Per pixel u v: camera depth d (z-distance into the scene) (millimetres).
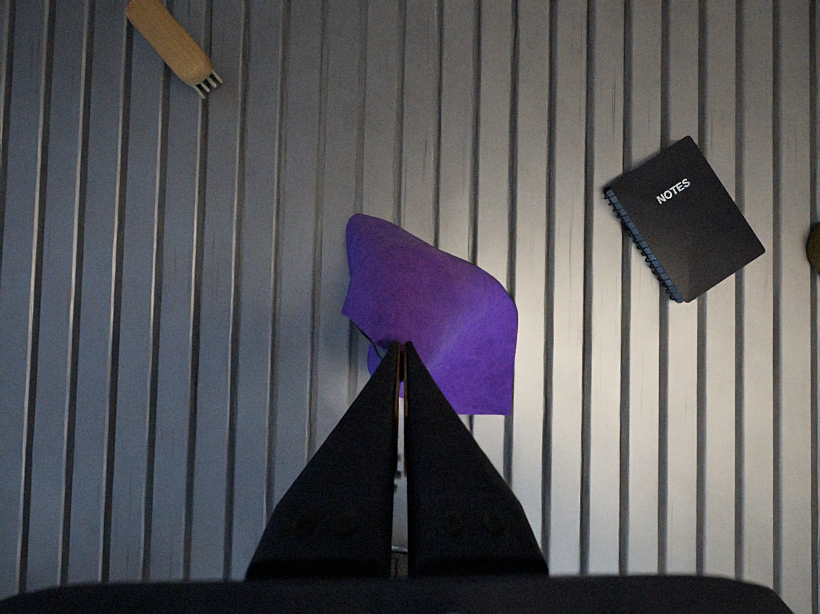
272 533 56
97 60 315
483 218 317
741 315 321
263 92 317
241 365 310
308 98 317
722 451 316
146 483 308
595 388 316
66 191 311
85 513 305
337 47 319
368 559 52
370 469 71
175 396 309
